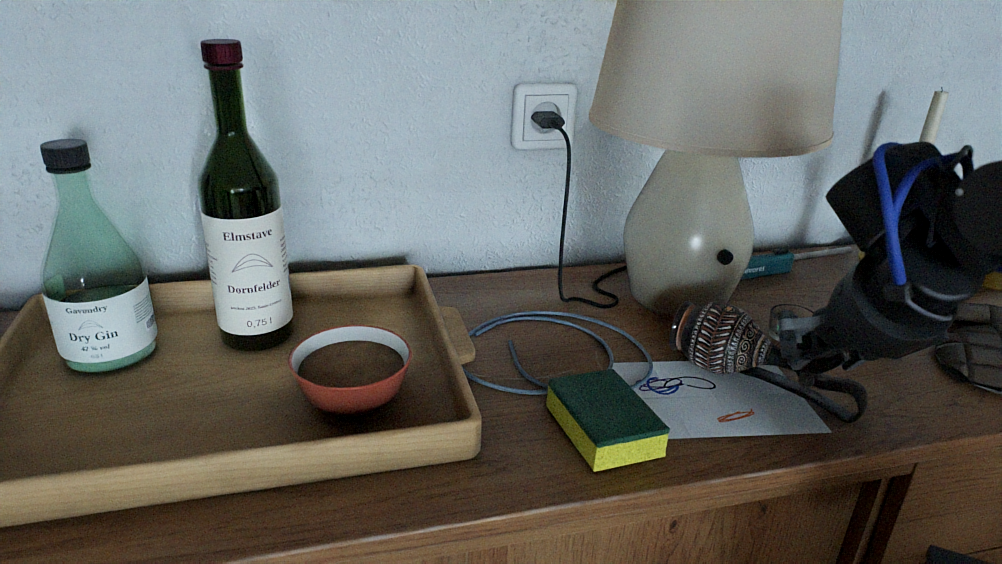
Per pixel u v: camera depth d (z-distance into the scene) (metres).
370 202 0.878
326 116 0.820
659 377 0.726
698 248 0.781
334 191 0.861
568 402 0.626
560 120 0.855
